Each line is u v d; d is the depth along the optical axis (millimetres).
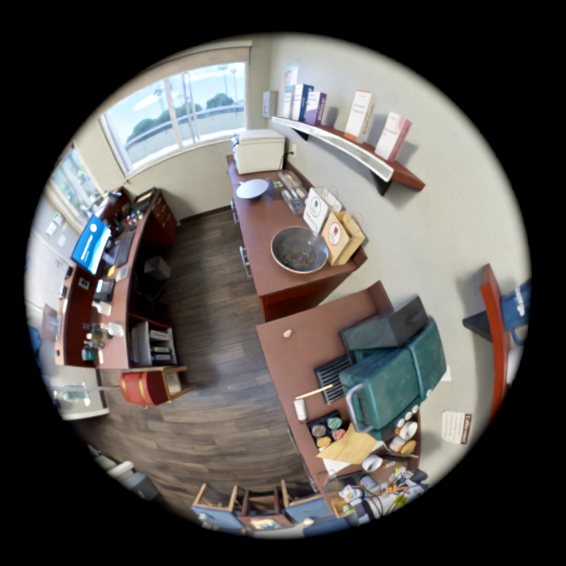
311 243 689
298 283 619
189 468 589
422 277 343
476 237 126
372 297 604
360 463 269
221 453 790
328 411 411
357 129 240
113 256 779
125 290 688
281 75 359
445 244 232
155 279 1524
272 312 977
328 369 444
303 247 686
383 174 215
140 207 1064
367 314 578
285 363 488
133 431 631
